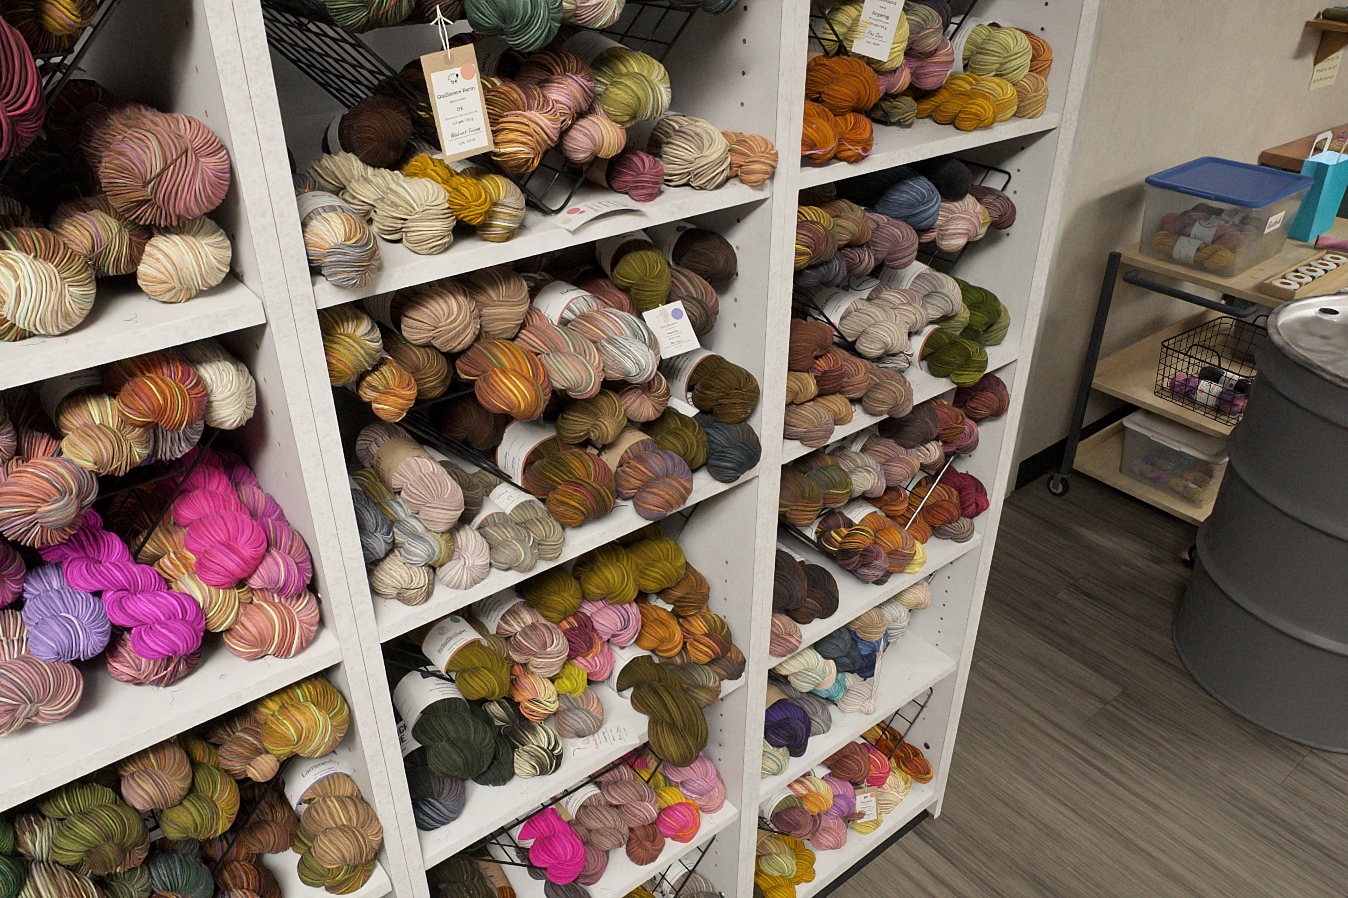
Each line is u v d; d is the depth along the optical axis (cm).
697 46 109.9
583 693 128.9
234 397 82.1
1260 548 220.2
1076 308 297.7
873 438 151.9
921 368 144.9
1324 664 216.4
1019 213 146.5
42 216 79.4
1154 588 275.9
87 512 85.5
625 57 90.9
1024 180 144.2
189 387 78.9
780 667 160.1
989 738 228.9
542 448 111.8
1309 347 213.2
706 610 140.4
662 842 148.8
